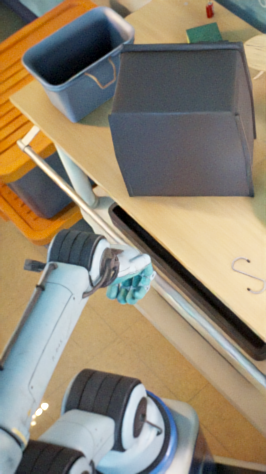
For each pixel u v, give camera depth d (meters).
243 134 1.214
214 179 1.324
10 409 0.849
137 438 1.272
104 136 1.478
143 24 1.648
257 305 1.252
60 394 2.162
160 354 2.212
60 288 0.977
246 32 1.611
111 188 1.407
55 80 1.504
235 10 1.704
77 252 1.024
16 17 3.083
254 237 1.326
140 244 1.728
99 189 1.935
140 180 1.340
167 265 1.693
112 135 1.232
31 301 0.954
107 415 1.202
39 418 2.125
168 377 2.170
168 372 2.179
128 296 1.283
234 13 1.716
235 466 1.838
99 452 1.146
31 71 1.397
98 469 1.337
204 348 2.107
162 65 1.233
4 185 2.205
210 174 1.311
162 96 1.195
